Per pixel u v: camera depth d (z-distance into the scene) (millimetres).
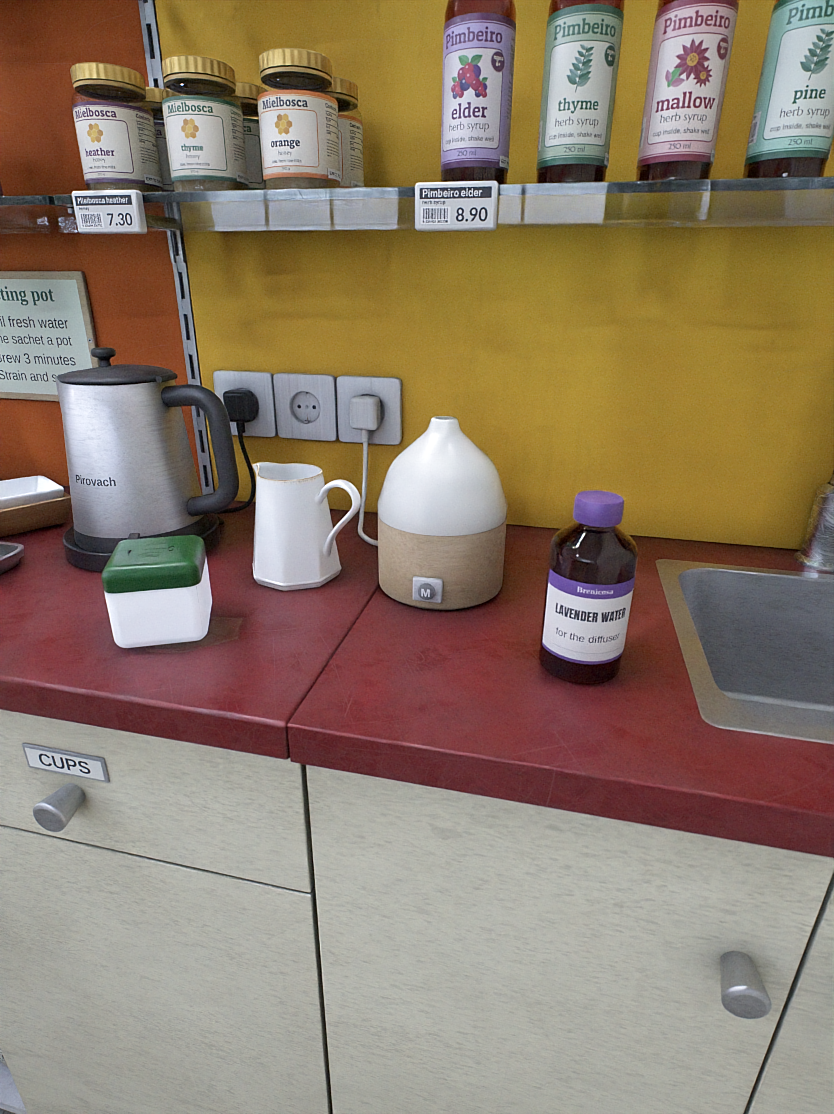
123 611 504
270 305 775
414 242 711
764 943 439
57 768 538
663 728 436
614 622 463
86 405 620
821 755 412
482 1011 536
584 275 685
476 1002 533
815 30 435
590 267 680
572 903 465
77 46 713
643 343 697
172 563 504
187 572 505
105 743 515
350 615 583
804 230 625
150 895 581
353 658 515
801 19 437
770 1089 493
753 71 588
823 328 653
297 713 447
